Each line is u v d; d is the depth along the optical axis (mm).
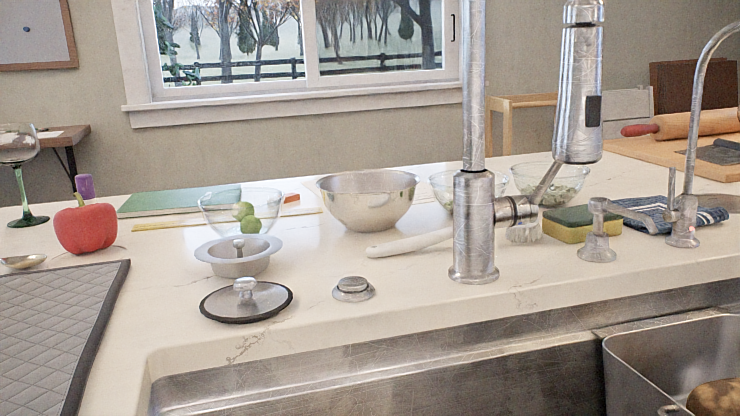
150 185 2700
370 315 634
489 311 671
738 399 643
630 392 639
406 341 658
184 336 601
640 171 1193
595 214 741
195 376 604
